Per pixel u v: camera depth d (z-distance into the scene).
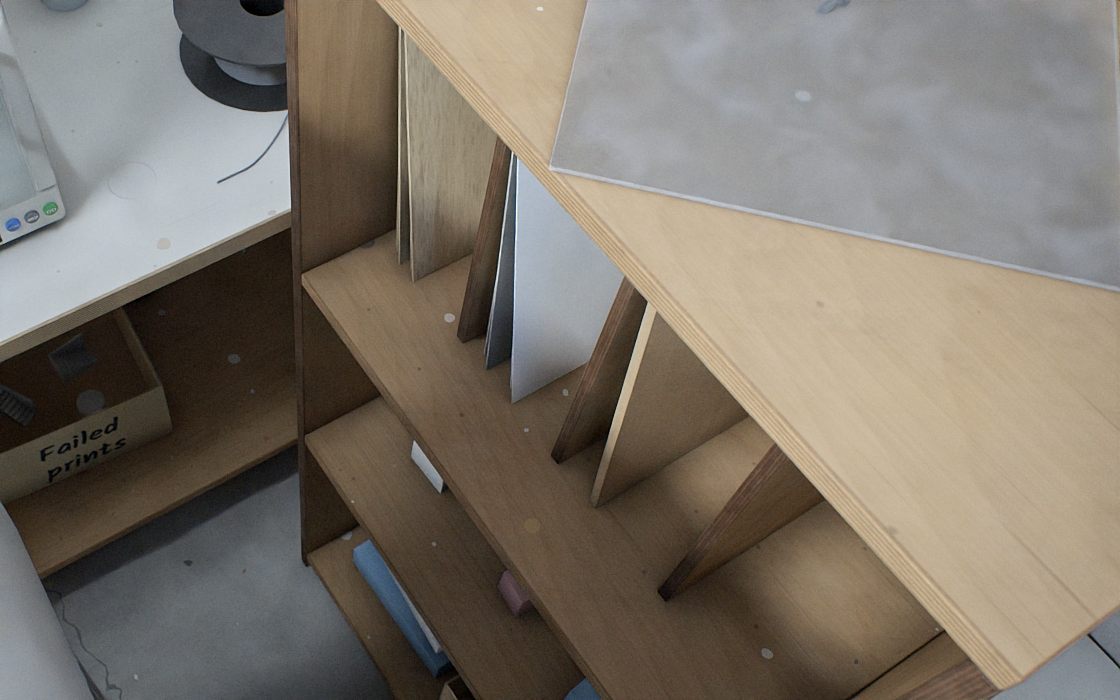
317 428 1.370
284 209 1.135
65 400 1.724
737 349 0.532
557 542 0.931
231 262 1.868
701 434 0.958
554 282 0.914
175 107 1.205
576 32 0.641
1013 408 0.517
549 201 0.843
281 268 1.863
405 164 0.972
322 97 0.883
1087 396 0.521
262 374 1.757
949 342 0.536
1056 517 0.489
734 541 0.843
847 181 0.587
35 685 0.512
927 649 0.798
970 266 0.559
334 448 1.355
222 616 1.720
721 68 0.628
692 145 0.598
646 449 0.909
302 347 1.189
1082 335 0.539
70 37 1.258
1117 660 0.963
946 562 0.478
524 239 0.856
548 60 0.630
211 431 1.704
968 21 0.650
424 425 0.986
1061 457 0.505
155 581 1.747
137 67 1.235
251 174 1.158
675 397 0.860
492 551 1.289
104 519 1.627
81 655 1.686
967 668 0.478
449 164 0.978
